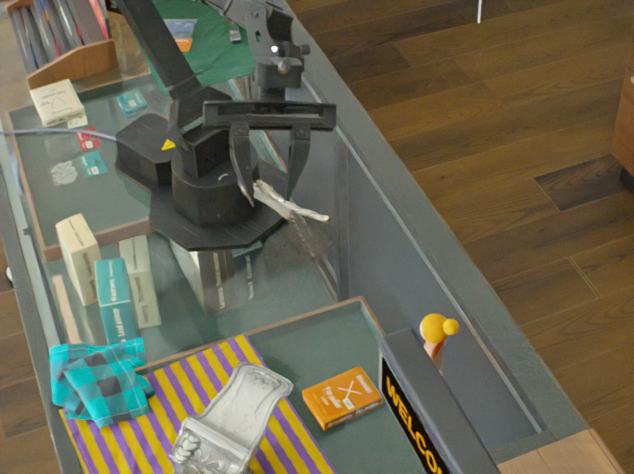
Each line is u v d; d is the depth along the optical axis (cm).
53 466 232.0
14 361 255.0
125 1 138.6
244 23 118.4
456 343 146.4
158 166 151.4
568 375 245.4
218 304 168.8
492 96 326.5
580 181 295.8
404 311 165.1
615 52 342.6
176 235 146.2
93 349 132.1
